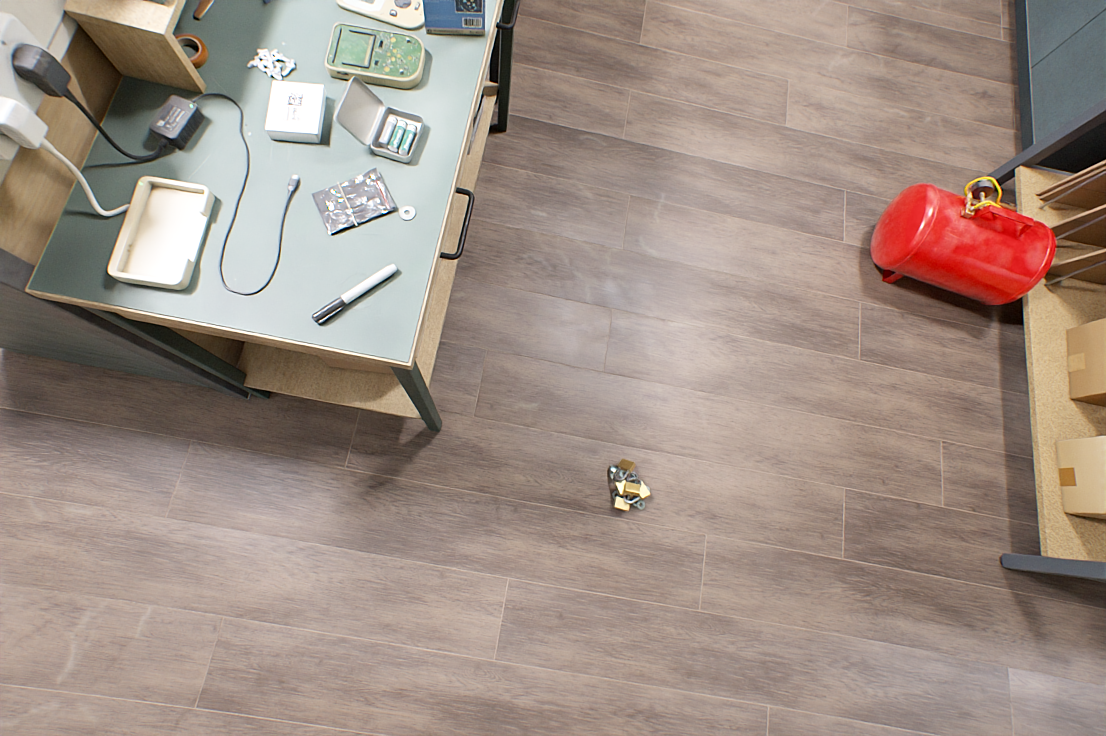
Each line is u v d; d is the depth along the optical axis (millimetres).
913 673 1494
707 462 1575
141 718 1280
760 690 1441
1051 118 1824
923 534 1593
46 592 1321
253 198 817
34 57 644
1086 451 1473
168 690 1298
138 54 792
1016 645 1544
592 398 1584
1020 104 2027
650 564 1488
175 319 763
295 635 1354
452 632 1394
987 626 1548
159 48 772
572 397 1578
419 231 832
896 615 1527
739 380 1647
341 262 807
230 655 1329
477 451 1512
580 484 1520
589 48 1887
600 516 1505
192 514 1395
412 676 1360
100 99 835
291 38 891
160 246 774
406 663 1366
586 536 1488
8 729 1251
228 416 1462
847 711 1452
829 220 1822
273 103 832
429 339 1399
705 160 1826
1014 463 1679
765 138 1875
